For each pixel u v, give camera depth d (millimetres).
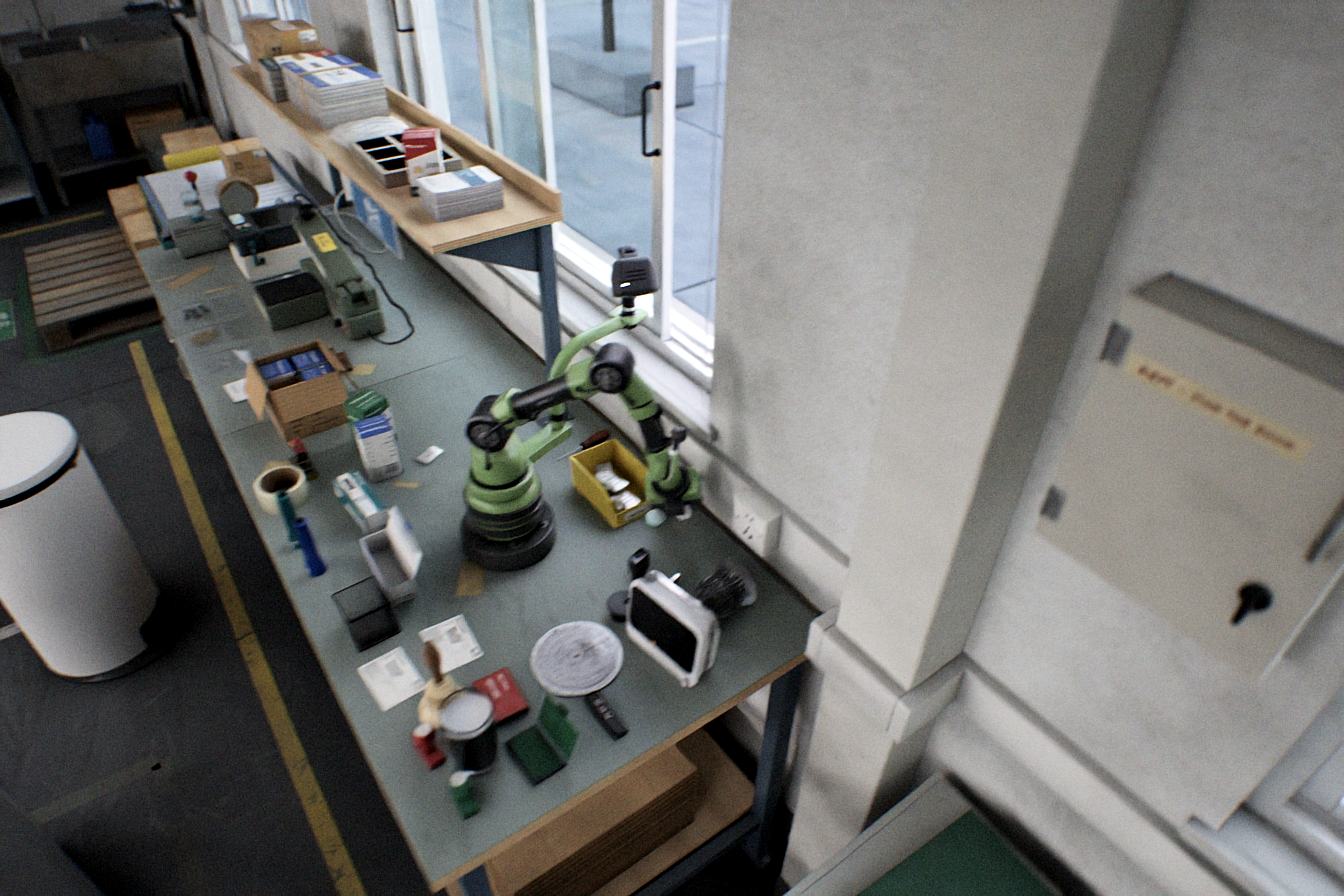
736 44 1146
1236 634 763
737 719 1959
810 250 1179
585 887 1624
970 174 783
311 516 1644
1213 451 721
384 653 1388
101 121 4908
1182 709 939
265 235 2361
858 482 1279
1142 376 752
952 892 1135
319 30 2715
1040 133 710
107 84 4697
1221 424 707
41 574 2010
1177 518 773
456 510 1668
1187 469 748
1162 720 967
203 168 3447
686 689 1347
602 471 1724
